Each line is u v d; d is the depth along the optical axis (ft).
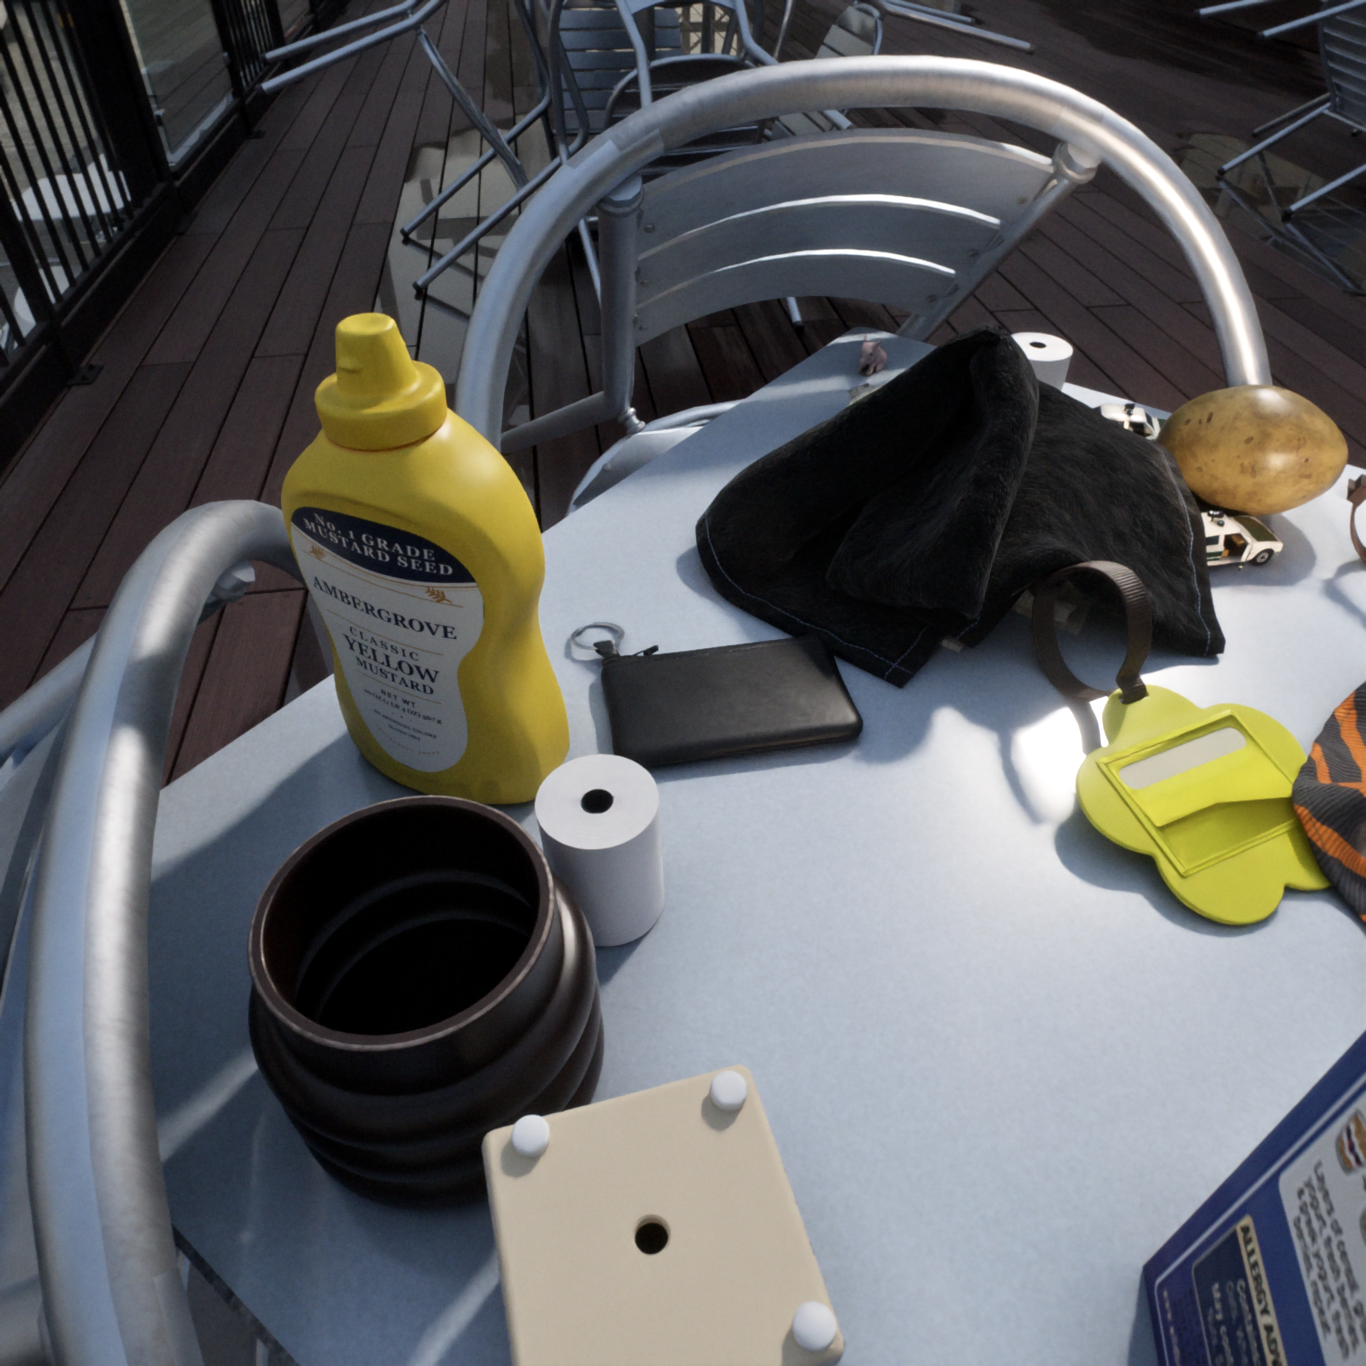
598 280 8.076
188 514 1.306
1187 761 1.318
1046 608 1.515
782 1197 0.751
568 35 10.255
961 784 1.362
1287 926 1.189
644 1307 0.695
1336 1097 0.632
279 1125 1.012
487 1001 0.806
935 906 1.214
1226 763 1.319
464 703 1.202
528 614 1.178
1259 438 1.707
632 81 7.133
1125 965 1.151
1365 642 1.588
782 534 1.651
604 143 1.797
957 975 1.143
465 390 1.806
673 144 1.849
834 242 2.314
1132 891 1.229
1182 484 1.722
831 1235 0.935
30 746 1.480
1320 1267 0.626
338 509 1.047
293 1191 0.963
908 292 2.558
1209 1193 0.959
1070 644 1.583
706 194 1.991
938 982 1.137
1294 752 1.344
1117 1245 0.925
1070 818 1.317
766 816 1.321
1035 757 1.400
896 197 2.205
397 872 1.016
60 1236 0.673
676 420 2.894
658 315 2.416
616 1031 1.092
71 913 0.789
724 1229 0.734
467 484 1.045
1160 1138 1.000
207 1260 0.915
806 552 1.704
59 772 0.899
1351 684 1.513
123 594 1.087
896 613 1.602
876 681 1.518
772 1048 1.077
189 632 1.120
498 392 1.825
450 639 1.135
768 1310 0.693
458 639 1.133
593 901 1.108
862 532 1.609
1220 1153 0.988
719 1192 0.754
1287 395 1.731
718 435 2.090
